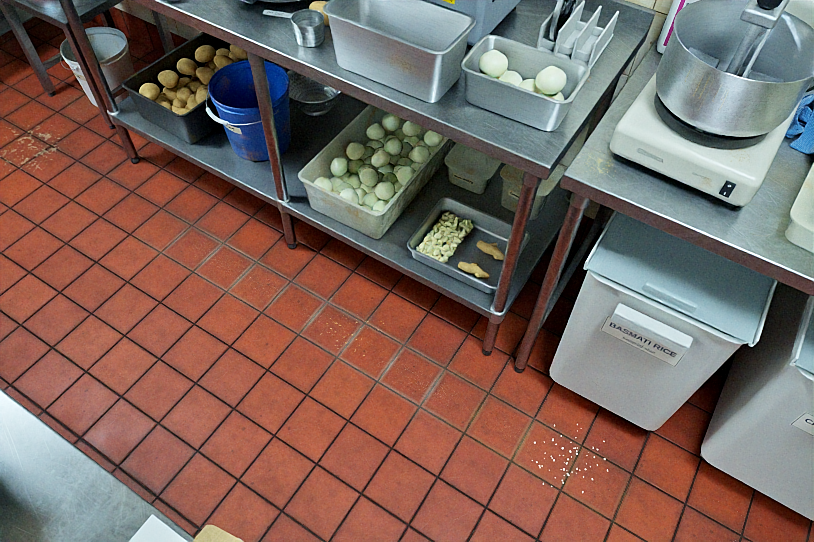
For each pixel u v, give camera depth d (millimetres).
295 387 1982
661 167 1271
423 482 1808
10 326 2087
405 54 1360
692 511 1779
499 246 2016
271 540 1702
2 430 982
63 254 2276
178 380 1984
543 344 2100
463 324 2139
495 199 2143
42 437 977
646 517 1765
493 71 1382
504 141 1367
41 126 2694
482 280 1931
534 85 1405
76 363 2012
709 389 2015
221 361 2029
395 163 2176
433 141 2159
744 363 1779
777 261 1182
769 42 1257
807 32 1182
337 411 1934
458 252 1996
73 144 2630
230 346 2065
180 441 1863
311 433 1889
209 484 1788
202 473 1807
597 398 1831
